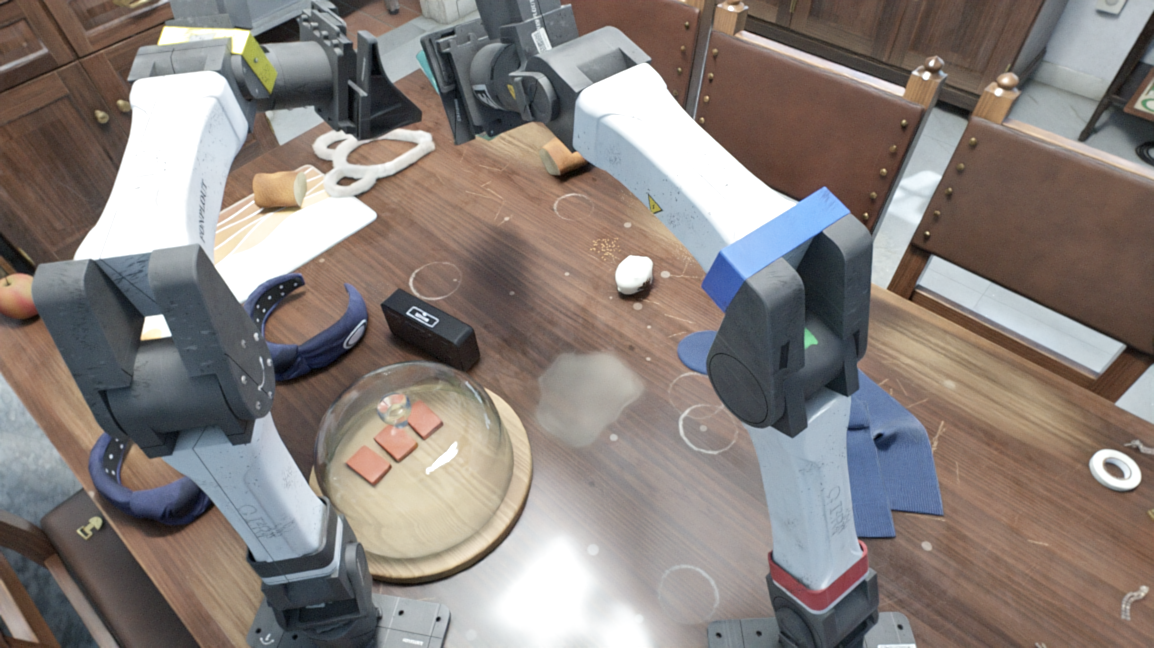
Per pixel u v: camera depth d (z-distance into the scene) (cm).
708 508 79.0
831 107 105.2
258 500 51.6
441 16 302.8
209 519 80.5
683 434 85.1
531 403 88.8
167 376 42.7
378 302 100.6
